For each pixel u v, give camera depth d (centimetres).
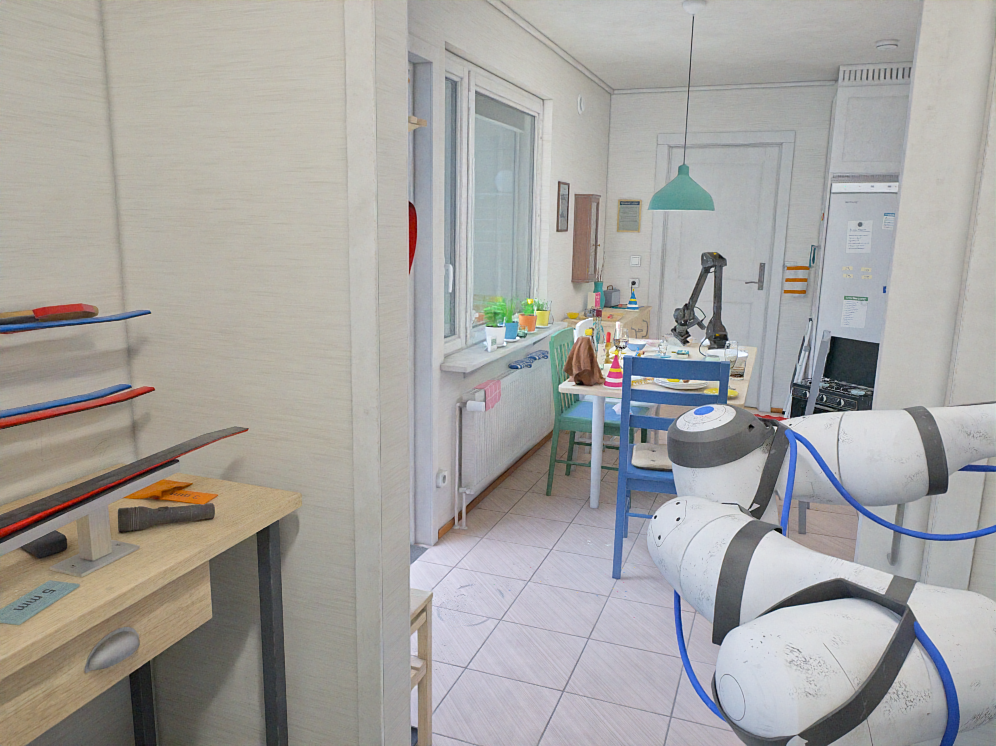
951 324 119.4
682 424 87.5
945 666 53.8
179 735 193.0
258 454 167.9
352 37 141.0
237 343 164.5
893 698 53.0
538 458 478.8
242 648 180.0
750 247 597.8
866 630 55.2
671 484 310.0
